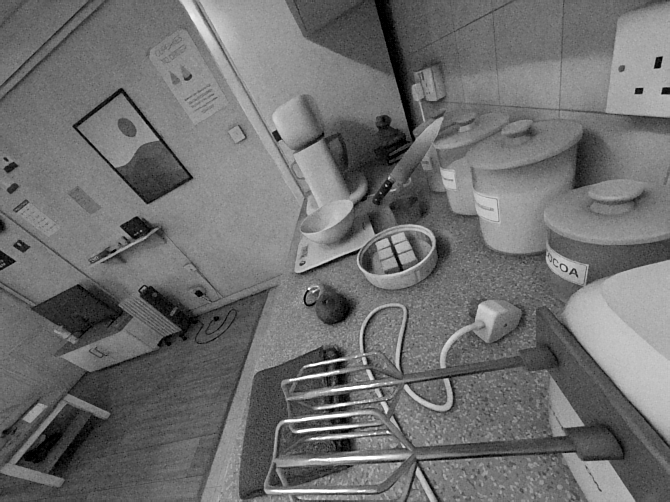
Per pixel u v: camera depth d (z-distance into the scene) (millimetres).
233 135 1626
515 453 106
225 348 1993
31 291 2491
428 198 611
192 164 1759
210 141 1671
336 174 734
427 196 622
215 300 2549
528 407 227
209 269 2312
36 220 2021
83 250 2194
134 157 1724
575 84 306
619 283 103
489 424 230
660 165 251
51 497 1577
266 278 2373
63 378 2620
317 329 429
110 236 2109
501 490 195
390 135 901
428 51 676
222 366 1837
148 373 2213
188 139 1664
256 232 2079
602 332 99
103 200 1919
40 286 2450
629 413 87
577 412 122
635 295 97
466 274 378
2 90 1490
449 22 523
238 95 973
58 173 1798
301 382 335
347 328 400
